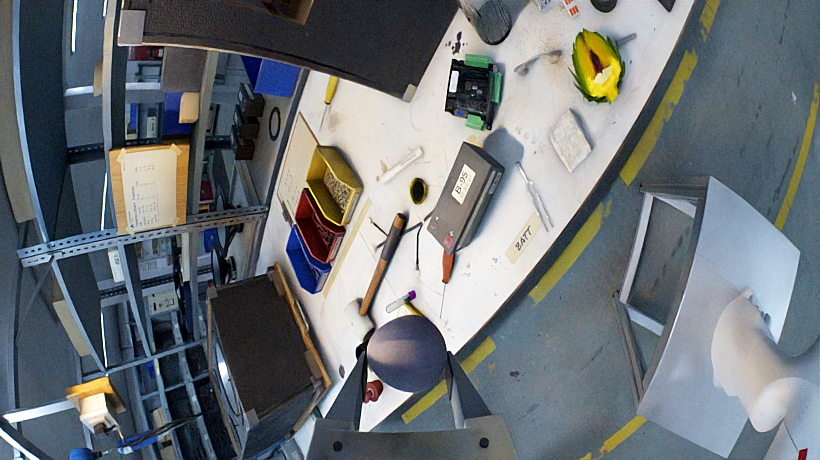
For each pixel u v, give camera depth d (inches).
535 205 18.28
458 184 18.48
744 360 5.55
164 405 91.41
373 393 29.61
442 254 24.07
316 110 33.98
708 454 18.86
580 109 15.39
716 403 9.06
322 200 31.25
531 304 47.69
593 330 39.70
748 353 5.29
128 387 92.62
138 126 127.00
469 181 17.93
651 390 14.35
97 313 33.65
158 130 142.92
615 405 36.27
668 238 29.33
